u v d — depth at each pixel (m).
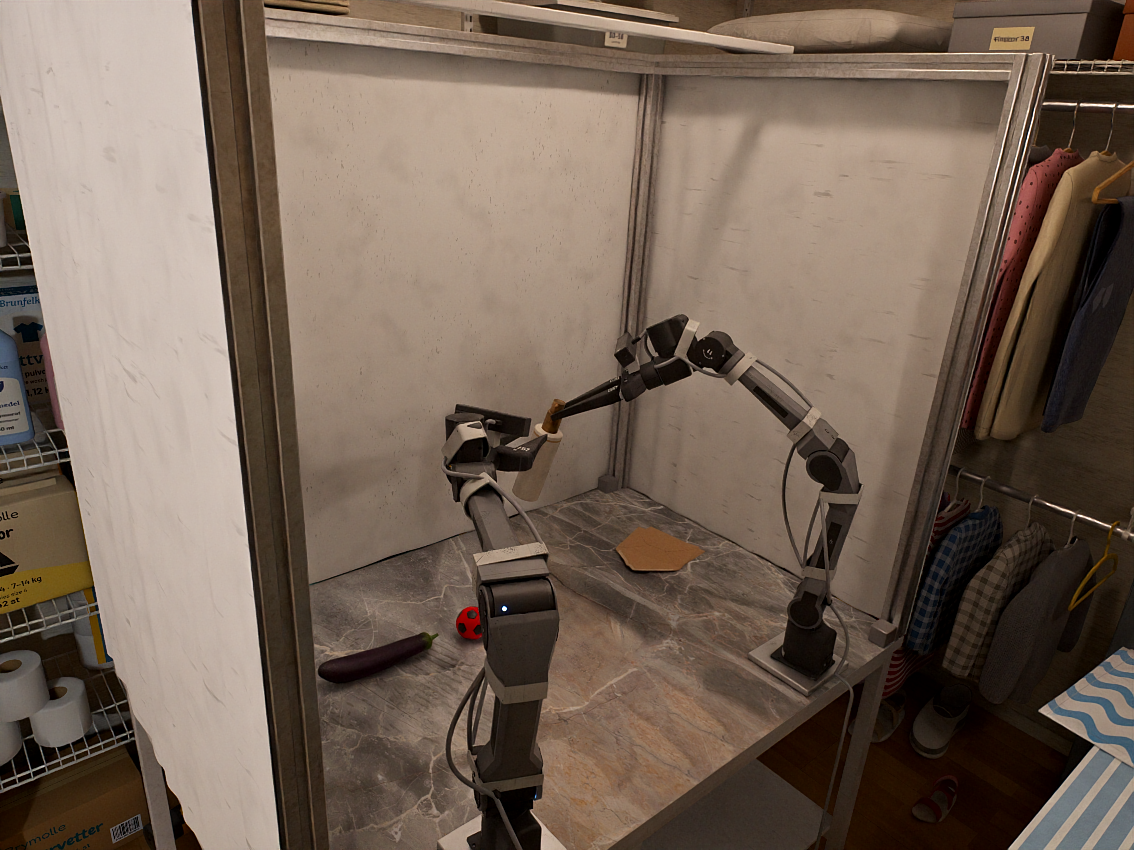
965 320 1.379
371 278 1.545
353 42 1.335
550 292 1.842
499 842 1.041
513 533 1.004
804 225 1.618
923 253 1.446
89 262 0.848
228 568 0.675
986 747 2.412
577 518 2.008
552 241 1.798
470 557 1.809
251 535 0.620
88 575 1.639
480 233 1.669
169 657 0.984
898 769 2.310
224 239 0.531
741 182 1.714
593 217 1.858
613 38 2.040
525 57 1.555
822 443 1.328
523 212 1.727
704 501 1.986
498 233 1.700
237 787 0.840
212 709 0.838
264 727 0.684
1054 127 2.099
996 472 2.395
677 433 2.011
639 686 1.439
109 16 0.604
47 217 0.998
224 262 0.538
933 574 2.072
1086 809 1.085
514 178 1.684
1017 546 1.992
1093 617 2.267
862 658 1.550
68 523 1.581
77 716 1.705
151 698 1.157
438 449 1.780
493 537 0.988
